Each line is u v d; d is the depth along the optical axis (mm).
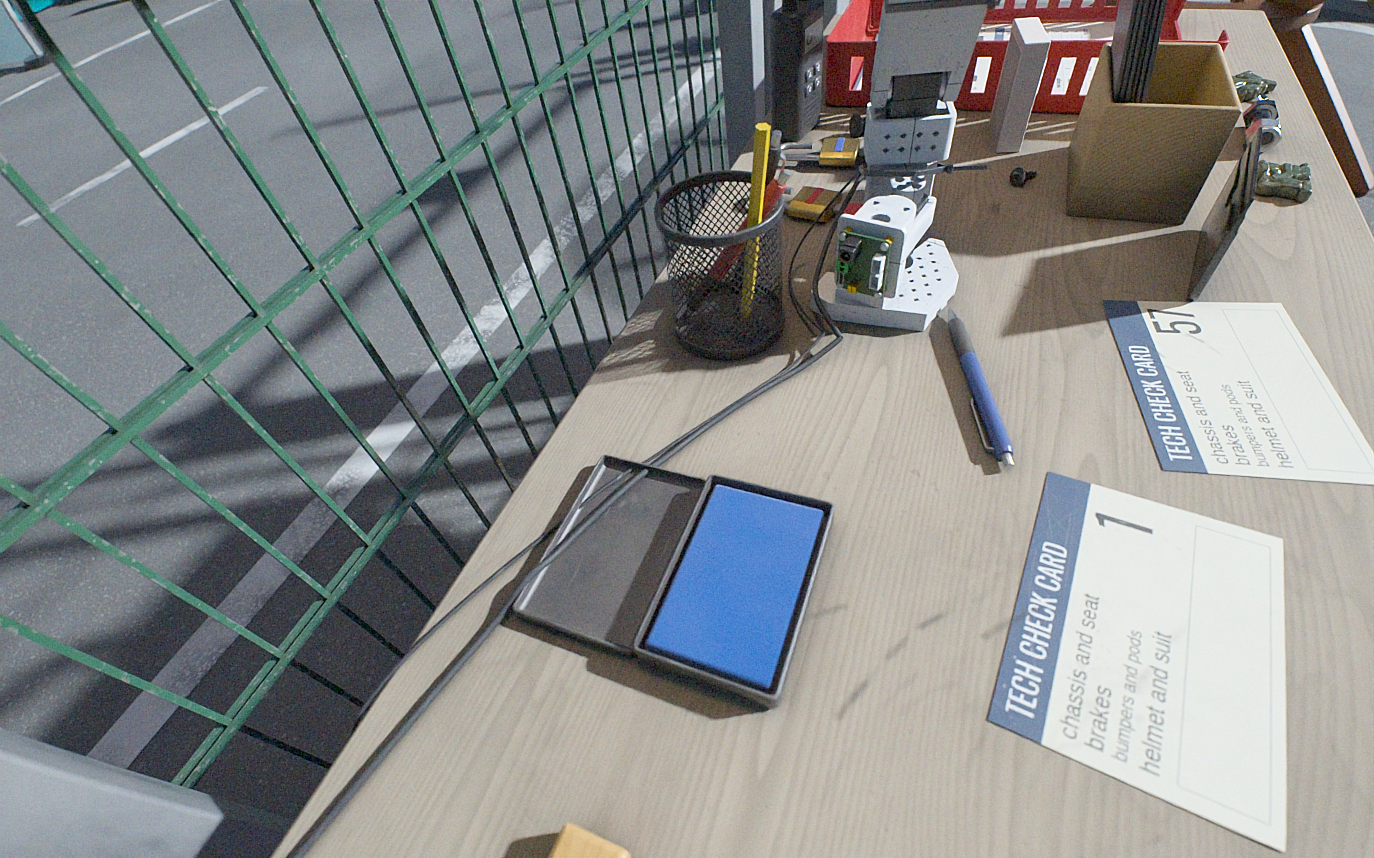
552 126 612
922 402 389
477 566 355
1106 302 423
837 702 282
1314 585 286
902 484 352
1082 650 281
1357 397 349
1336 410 345
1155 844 234
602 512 360
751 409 404
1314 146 512
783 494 341
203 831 329
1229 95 419
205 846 332
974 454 359
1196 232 460
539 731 291
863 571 321
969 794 252
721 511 340
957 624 297
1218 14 704
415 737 297
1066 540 317
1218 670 269
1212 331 394
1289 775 242
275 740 464
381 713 307
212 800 365
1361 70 2125
